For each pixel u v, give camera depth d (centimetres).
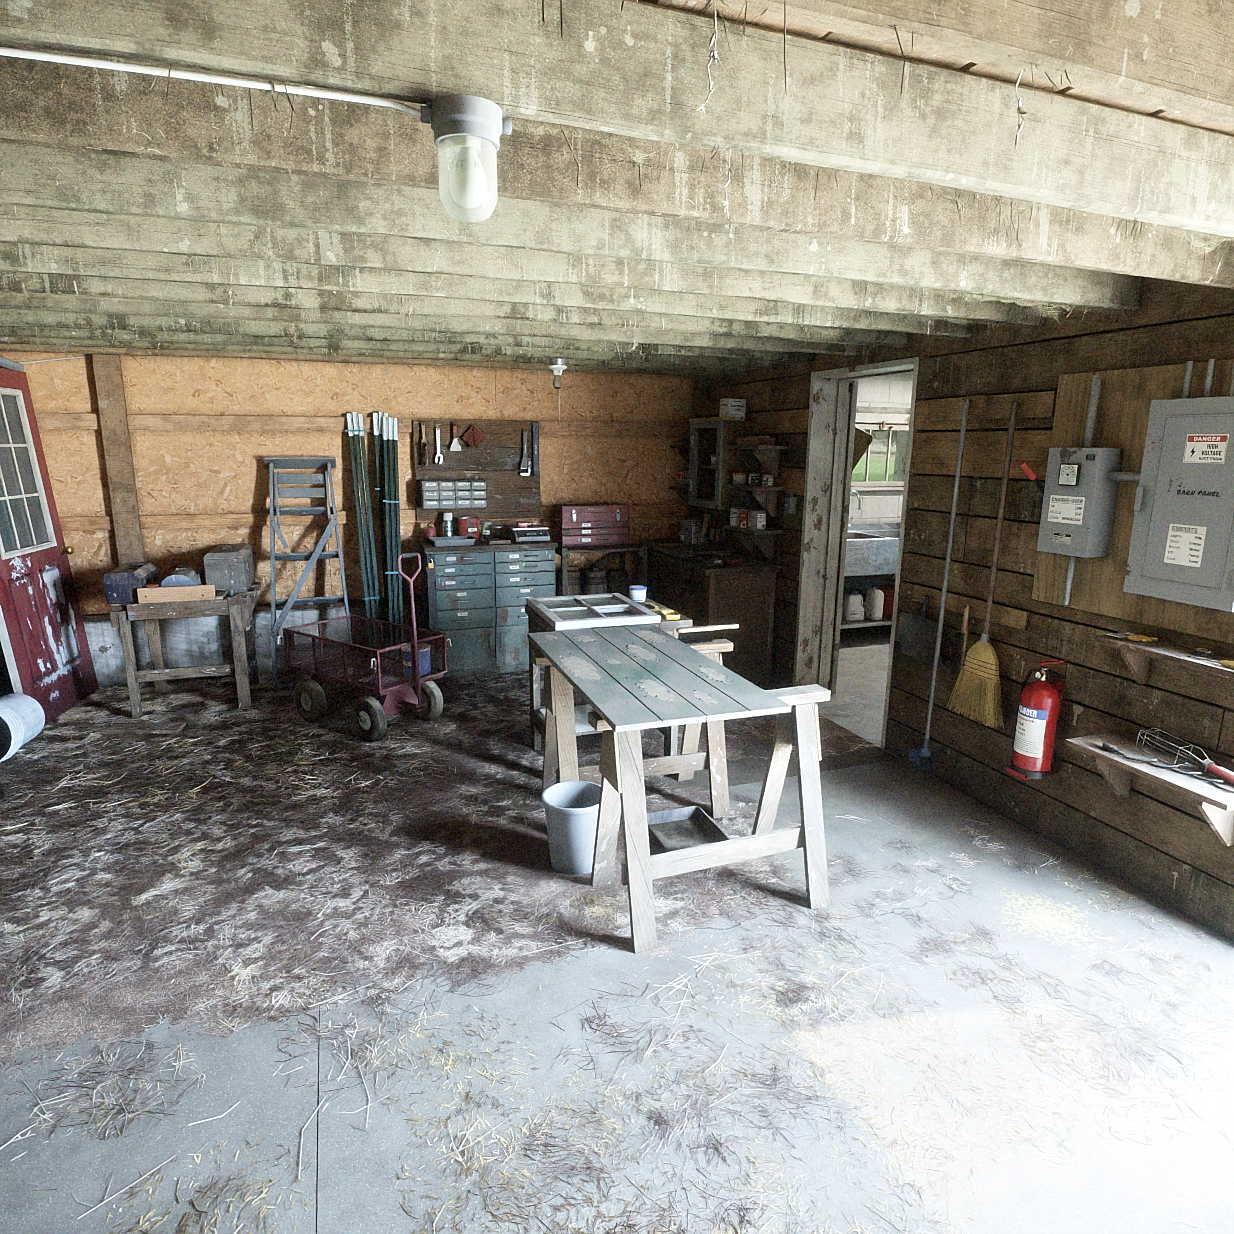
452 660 539.8
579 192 159.6
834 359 438.9
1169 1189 168.3
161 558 508.8
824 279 269.8
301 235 213.3
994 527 339.3
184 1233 157.2
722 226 213.1
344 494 539.8
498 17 112.8
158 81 131.7
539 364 516.7
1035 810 328.6
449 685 526.4
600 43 118.5
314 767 389.9
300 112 139.9
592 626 359.0
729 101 127.1
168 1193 165.9
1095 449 276.0
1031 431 317.9
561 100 118.3
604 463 599.9
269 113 138.2
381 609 560.5
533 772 387.2
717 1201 166.2
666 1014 222.3
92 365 473.1
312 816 339.1
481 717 463.9
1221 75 111.0
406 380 537.8
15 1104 187.5
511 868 299.1
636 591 416.7
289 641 450.8
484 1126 184.2
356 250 218.8
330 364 519.2
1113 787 284.0
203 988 230.0
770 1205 165.1
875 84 135.2
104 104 129.9
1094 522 280.7
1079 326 293.8
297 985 232.3
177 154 135.4
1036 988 233.5
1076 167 153.2
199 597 447.5
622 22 118.9
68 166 161.0
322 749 412.9
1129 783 285.9
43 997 224.7
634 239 205.6
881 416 667.0
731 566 501.1
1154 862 279.8
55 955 243.2
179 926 259.9
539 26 115.0
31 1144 176.7
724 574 493.4
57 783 367.6
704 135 127.0
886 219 184.9
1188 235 219.1
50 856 302.2
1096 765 278.5
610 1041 211.9
